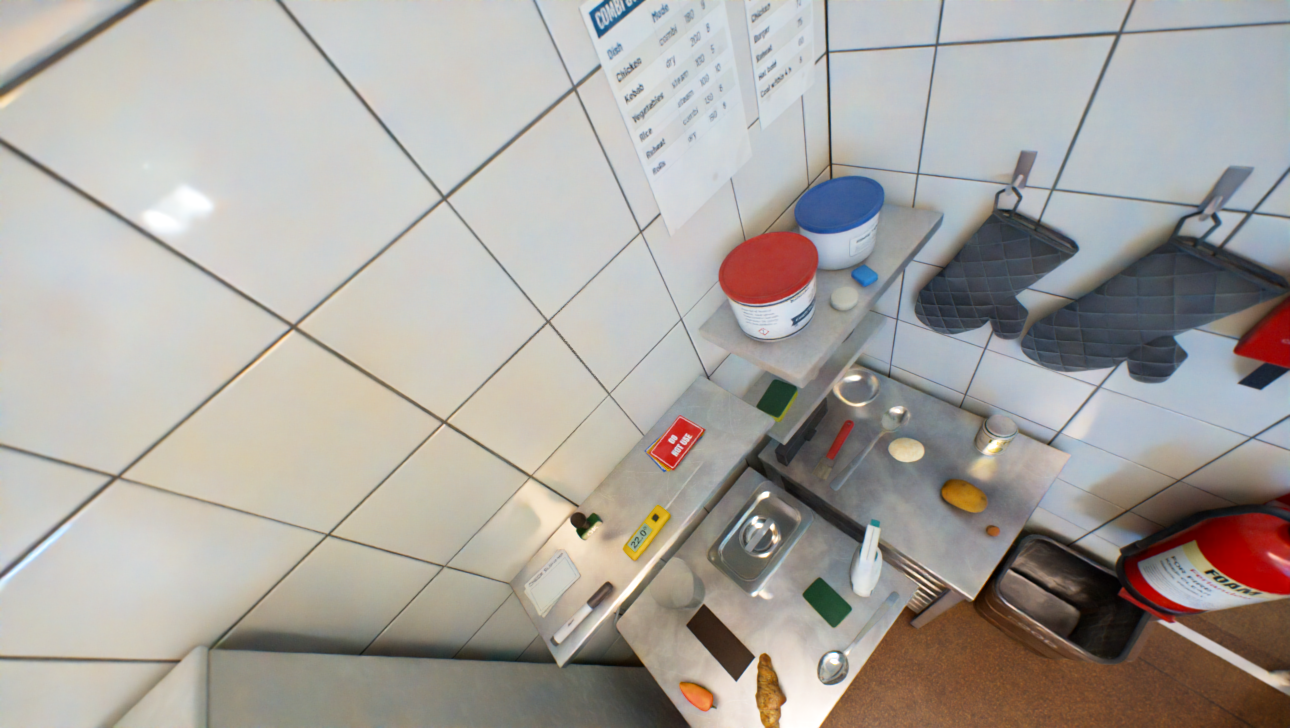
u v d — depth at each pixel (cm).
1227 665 126.1
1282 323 54.1
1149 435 82.9
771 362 72.5
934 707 144.6
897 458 110.0
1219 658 127.4
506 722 73.3
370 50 35.8
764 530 104.6
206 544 45.1
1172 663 130.3
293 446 46.1
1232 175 50.1
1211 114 48.0
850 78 71.7
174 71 29.9
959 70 60.7
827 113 78.6
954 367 105.5
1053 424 97.4
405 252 44.5
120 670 45.3
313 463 48.3
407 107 39.1
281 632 55.5
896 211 80.0
